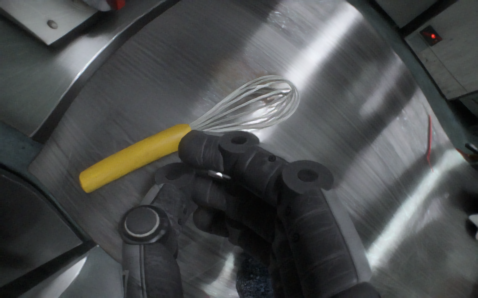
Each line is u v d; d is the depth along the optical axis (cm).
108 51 24.7
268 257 13.7
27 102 18.7
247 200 13.1
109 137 22.0
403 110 38.7
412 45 184.8
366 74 35.9
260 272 20.5
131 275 8.4
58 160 19.2
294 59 30.9
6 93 18.3
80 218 19.2
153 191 13.2
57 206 70.2
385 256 30.9
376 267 29.9
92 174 18.6
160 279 8.6
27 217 53.4
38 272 33.8
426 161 40.2
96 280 69.7
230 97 25.1
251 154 11.3
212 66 26.9
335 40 35.0
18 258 51.4
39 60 19.8
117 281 73.5
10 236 51.7
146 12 25.6
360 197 30.4
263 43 29.8
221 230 15.7
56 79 20.1
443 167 44.9
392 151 34.6
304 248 7.5
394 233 32.3
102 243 19.6
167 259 9.9
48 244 53.9
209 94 26.2
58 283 52.8
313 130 29.6
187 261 22.3
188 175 14.4
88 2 16.9
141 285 7.9
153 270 8.8
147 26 25.2
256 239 14.4
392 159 34.3
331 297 5.6
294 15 33.2
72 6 18.0
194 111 25.3
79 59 21.5
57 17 17.5
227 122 26.3
